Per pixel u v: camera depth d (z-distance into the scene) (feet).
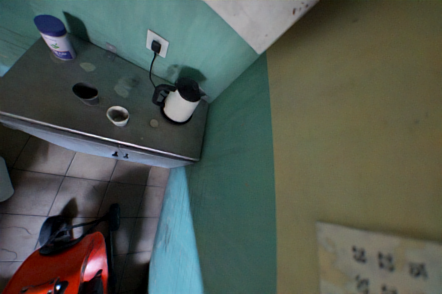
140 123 1.787
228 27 1.349
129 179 3.560
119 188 3.373
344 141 0.664
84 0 1.182
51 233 2.096
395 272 0.383
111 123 1.576
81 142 1.654
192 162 2.311
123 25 1.413
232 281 0.992
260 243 0.902
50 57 1.332
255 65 1.648
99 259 2.557
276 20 0.909
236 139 1.544
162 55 1.732
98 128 1.483
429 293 0.302
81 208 2.827
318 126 0.802
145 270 3.238
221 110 2.150
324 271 0.561
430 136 0.413
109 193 3.218
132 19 1.348
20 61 1.166
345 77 0.736
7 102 1.061
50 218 2.221
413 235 0.384
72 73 1.435
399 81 0.526
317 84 0.880
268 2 0.813
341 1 0.857
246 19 0.929
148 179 3.853
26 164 2.444
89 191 2.990
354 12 0.764
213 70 1.922
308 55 1.004
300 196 0.776
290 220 0.782
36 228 2.312
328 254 0.571
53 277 1.278
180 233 2.135
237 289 0.930
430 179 0.389
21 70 1.161
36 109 1.187
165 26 1.398
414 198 0.411
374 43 0.640
